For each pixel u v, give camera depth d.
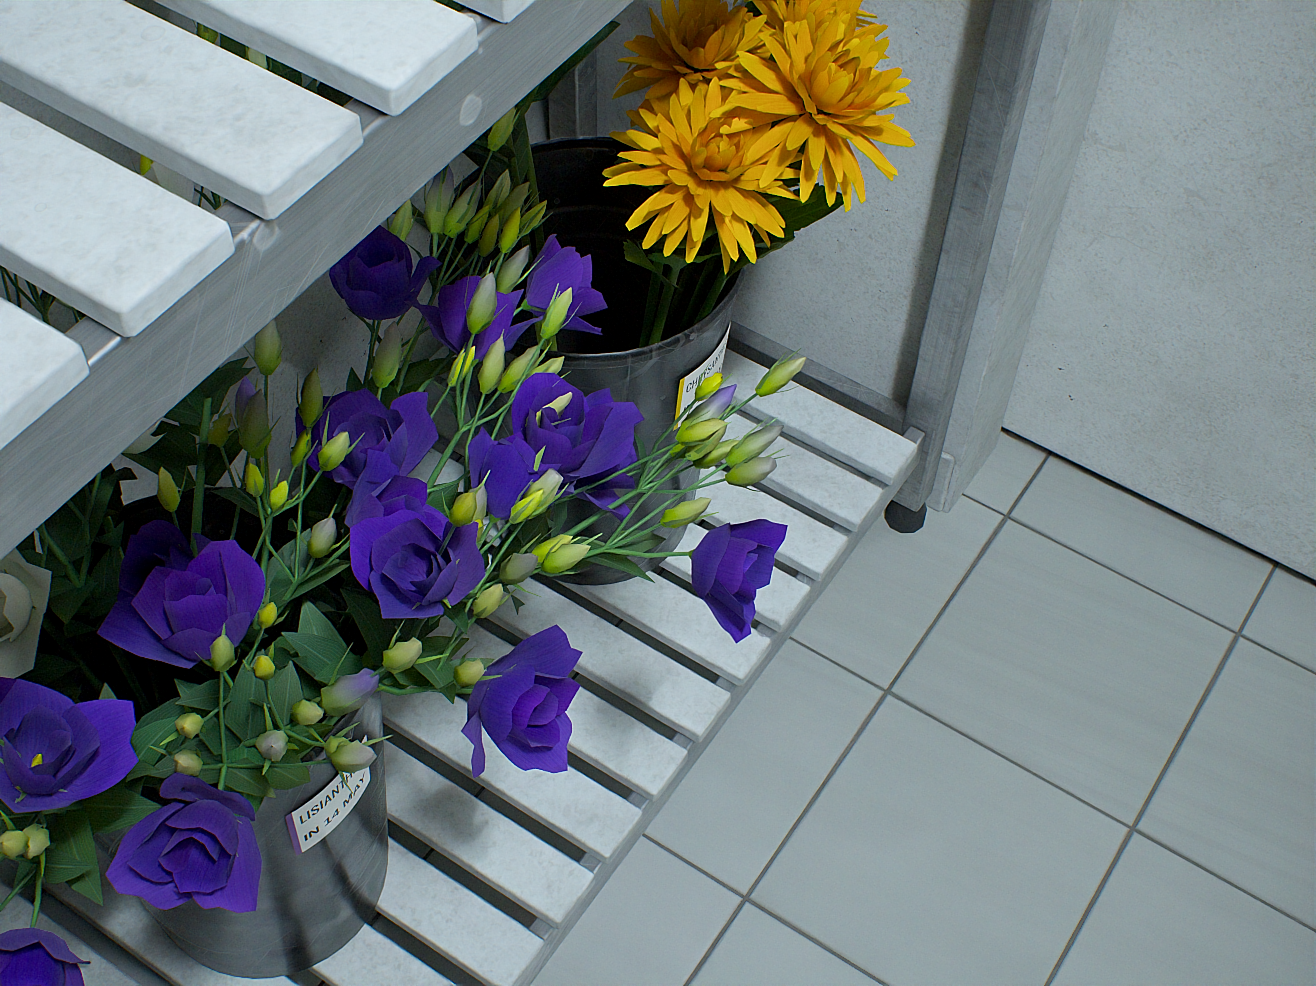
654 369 0.975
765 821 1.216
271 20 0.485
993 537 1.379
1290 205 1.120
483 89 0.516
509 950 1.005
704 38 0.856
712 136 0.825
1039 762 1.250
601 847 1.048
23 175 0.443
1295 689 1.295
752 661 1.133
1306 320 1.175
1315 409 1.223
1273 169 1.109
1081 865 1.200
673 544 1.173
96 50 0.475
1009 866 1.199
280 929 0.928
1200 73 1.093
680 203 0.838
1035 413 1.393
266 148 0.452
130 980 0.988
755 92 0.838
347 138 0.461
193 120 0.458
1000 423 1.402
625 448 0.726
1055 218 1.213
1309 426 1.237
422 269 0.802
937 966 1.152
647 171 0.834
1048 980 1.150
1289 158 1.097
